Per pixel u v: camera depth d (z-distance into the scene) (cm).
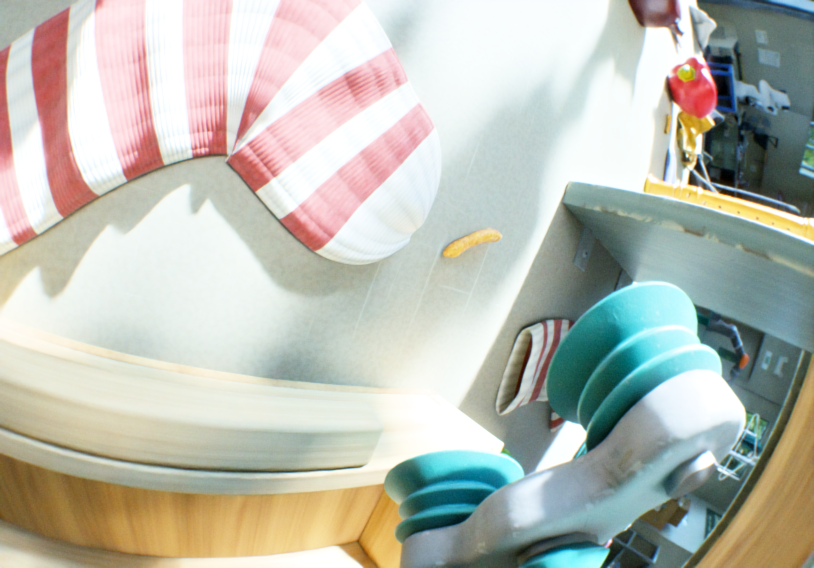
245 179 9.7
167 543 10.4
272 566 13.7
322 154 10.5
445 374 18.7
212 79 7.7
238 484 6.9
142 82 6.3
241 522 12.8
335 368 14.4
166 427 5.5
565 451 39.8
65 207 6.0
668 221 14.9
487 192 16.5
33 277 6.1
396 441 11.7
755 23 120.4
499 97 15.2
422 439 12.4
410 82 12.3
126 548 8.9
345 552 17.0
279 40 8.1
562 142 19.2
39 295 6.4
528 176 18.1
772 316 16.0
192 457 6.0
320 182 10.8
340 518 16.8
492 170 16.3
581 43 18.1
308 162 10.3
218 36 7.2
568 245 22.7
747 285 14.7
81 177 5.7
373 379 15.8
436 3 11.6
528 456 31.3
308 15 8.3
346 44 9.4
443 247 15.9
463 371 19.6
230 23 7.2
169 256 9.3
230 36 7.4
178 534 10.8
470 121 14.6
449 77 13.2
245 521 13.0
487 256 17.9
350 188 11.6
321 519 15.9
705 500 329.5
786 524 6.9
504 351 21.6
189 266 9.8
